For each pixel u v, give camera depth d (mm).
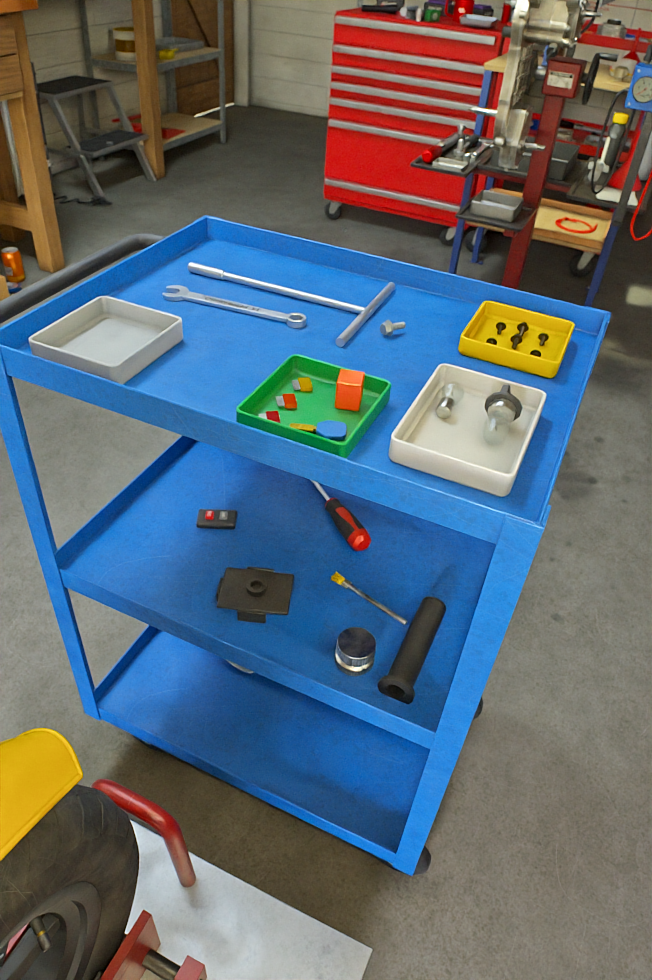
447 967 979
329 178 3084
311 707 1139
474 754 1239
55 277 835
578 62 1701
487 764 1225
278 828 1118
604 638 1458
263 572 907
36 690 1279
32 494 792
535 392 676
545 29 1545
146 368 708
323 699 787
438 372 695
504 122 1672
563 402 709
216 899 877
